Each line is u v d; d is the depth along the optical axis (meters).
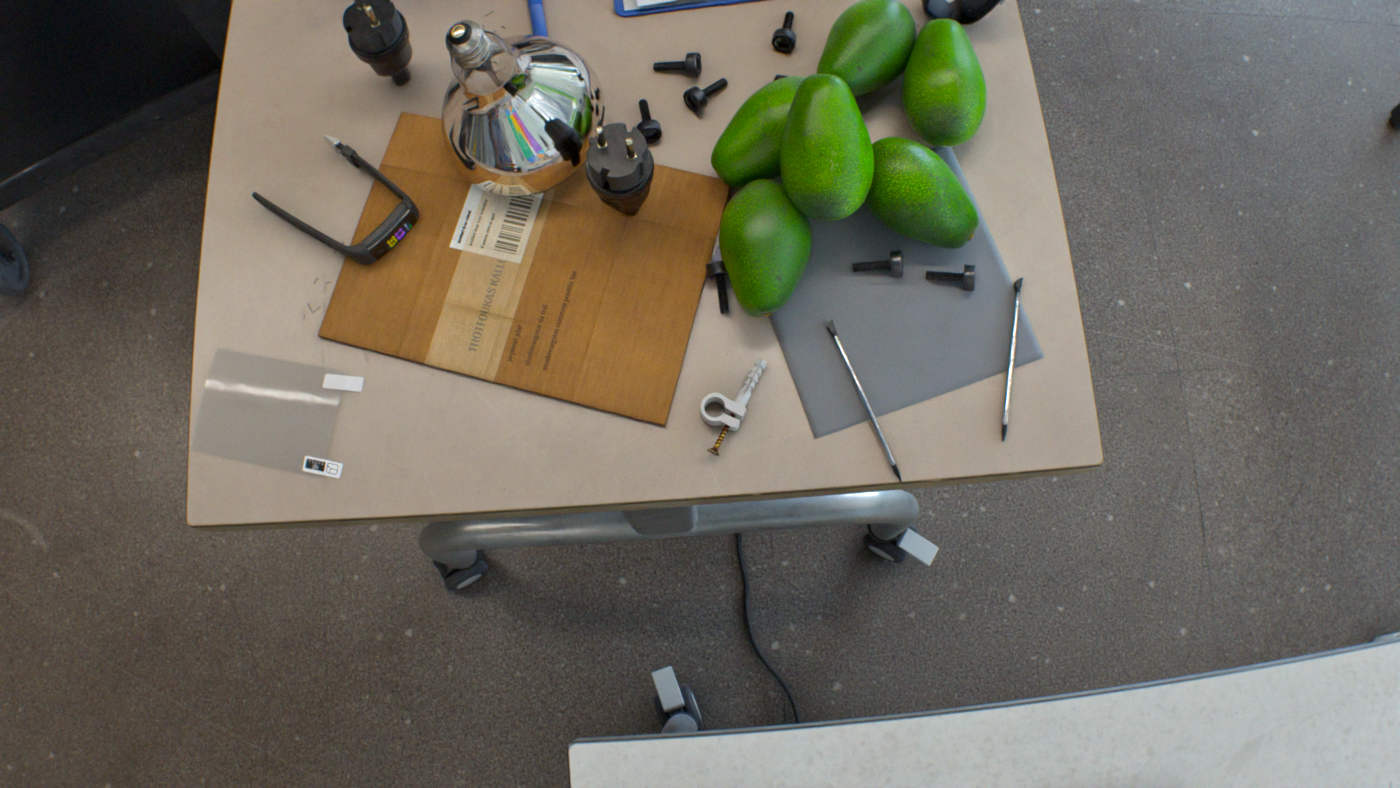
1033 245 0.675
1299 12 1.546
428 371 0.658
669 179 0.683
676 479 0.640
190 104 1.326
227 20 1.208
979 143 0.693
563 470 0.642
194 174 1.488
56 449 1.385
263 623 1.324
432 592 1.334
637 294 0.664
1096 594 1.323
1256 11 1.545
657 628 1.321
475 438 0.647
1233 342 1.405
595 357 0.654
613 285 0.666
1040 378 0.653
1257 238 1.444
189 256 1.455
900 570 1.335
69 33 1.339
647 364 0.653
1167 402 1.385
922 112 0.654
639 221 0.676
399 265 0.671
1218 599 1.317
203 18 1.183
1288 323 1.411
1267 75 1.514
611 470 0.642
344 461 0.644
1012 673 1.300
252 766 1.277
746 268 0.621
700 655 1.312
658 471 0.641
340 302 0.665
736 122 0.649
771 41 0.703
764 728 0.608
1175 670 1.295
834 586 1.331
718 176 0.666
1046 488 1.358
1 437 1.390
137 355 1.418
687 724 1.091
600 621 1.324
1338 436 1.369
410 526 1.355
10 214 1.481
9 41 1.342
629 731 1.289
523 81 0.606
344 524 0.650
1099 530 1.343
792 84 0.644
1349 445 1.365
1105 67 1.514
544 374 0.652
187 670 1.308
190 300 1.438
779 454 0.643
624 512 0.900
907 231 0.646
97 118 1.300
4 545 1.350
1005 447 0.642
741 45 0.713
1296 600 1.313
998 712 0.603
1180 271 1.432
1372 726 0.592
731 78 0.707
